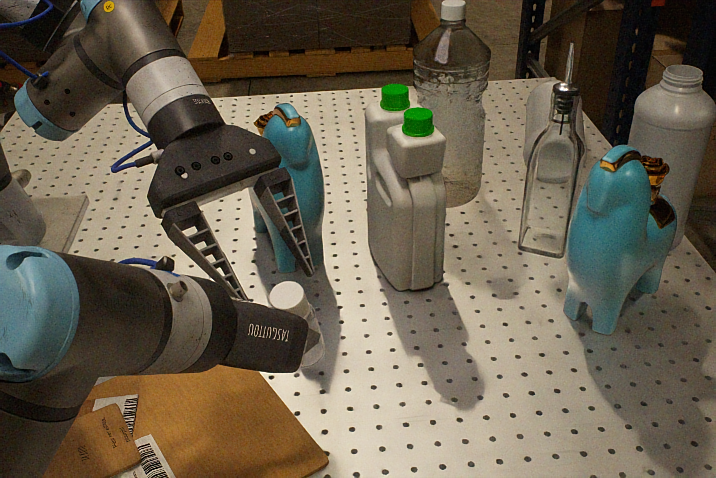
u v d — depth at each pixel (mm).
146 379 718
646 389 693
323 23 3231
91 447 640
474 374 716
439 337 762
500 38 3705
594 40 2611
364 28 3255
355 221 952
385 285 838
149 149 1146
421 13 3683
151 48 615
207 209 988
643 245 700
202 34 3510
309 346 565
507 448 640
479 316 788
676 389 692
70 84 642
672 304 795
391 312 798
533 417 669
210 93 3221
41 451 352
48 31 716
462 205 978
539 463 626
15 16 714
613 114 2144
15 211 874
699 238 2189
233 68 3292
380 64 3323
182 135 602
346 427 665
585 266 697
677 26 2589
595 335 758
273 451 640
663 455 629
